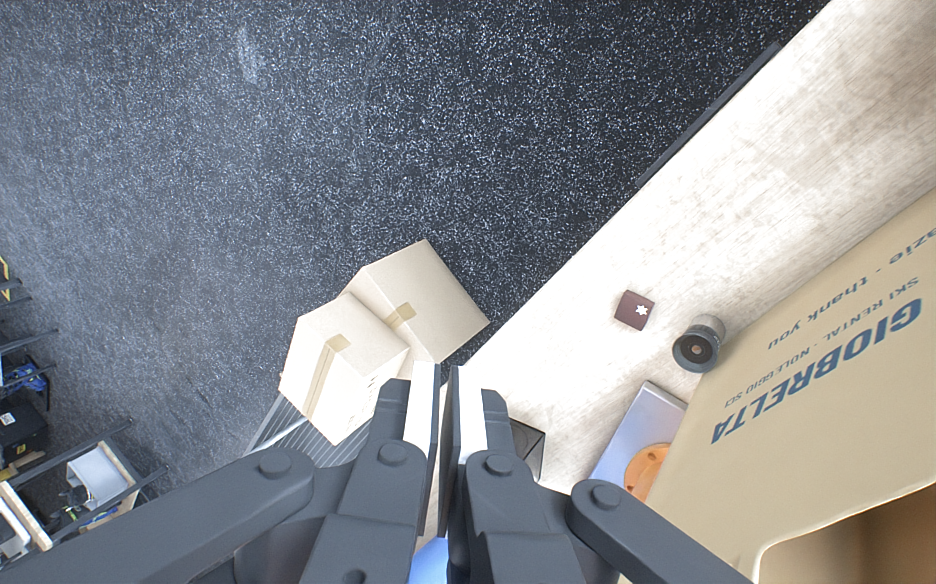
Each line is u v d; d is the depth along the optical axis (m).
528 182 1.515
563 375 0.607
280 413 2.749
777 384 0.320
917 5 0.348
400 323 1.563
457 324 1.679
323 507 0.086
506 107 1.467
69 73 2.638
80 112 2.723
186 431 3.522
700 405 0.409
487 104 1.494
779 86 0.401
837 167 0.400
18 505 3.394
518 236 1.598
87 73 2.551
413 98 1.618
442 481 0.114
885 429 0.204
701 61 1.179
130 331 3.412
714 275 0.477
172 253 2.755
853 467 0.201
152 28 2.166
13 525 3.481
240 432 3.094
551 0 1.300
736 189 0.442
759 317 0.469
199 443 3.478
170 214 2.624
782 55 0.393
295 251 2.198
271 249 2.282
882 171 0.387
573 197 1.458
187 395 3.303
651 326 0.527
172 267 2.809
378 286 1.561
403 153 1.714
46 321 4.205
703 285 0.485
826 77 0.384
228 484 0.080
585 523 0.087
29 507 7.376
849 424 0.226
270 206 2.179
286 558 0.084
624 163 1.351
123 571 0.064
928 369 0.212
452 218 1.705
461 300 1.745
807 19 1.057
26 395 5.337
